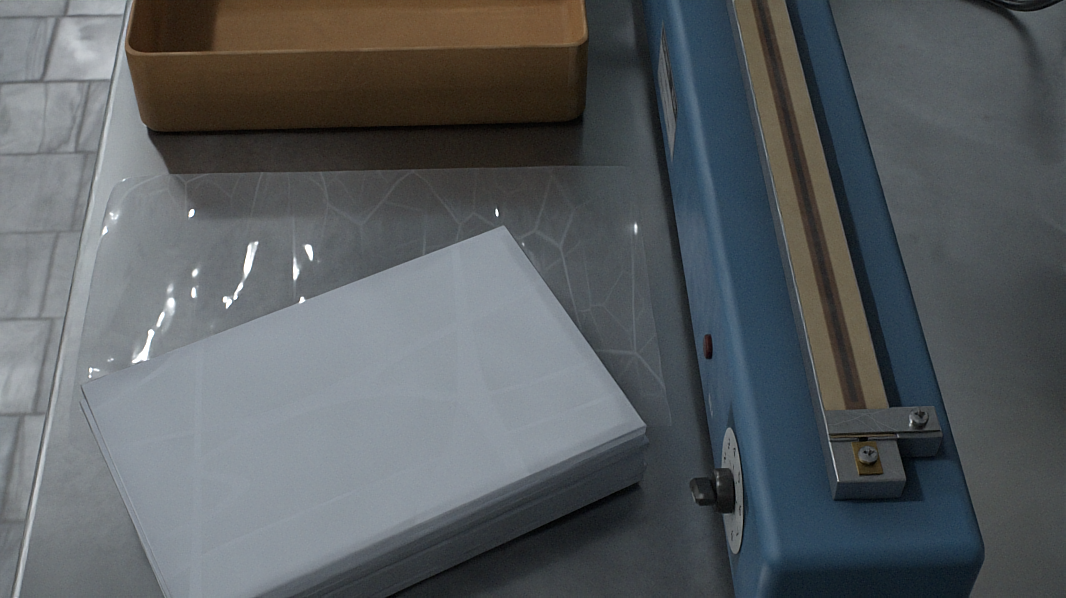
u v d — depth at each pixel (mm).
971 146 921
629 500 751
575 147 916
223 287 839
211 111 906
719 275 724
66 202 2084
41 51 2291
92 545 731
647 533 739
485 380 737
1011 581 724
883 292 714
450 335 754
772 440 658
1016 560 732
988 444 776
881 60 973
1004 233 874
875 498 639
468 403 728
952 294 843
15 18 2341
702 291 763
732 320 703
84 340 813
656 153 914
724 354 704
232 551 676
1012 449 775
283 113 910
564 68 896
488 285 775
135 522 692
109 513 743
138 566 723
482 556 729
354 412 724
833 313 686
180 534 681
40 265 2008
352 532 682
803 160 751
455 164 905
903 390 676
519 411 725
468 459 708
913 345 694
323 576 676
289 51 877
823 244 714
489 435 716
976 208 887
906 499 639
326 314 762
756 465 651
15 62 2273
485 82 900
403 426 719
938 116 938
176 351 746
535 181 896
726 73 815
